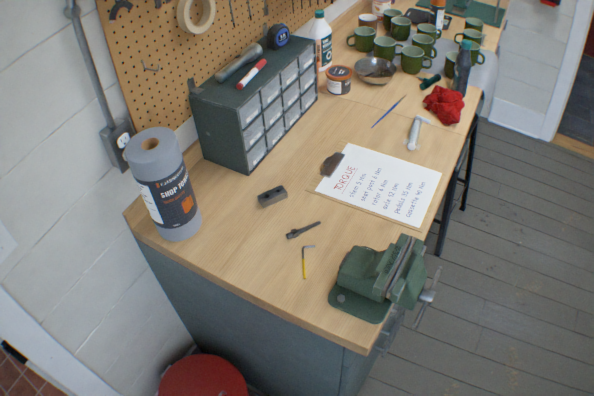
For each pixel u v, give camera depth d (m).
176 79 1.024
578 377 1.488
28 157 0.731
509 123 2.686
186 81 1.060
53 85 0.732
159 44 0.926
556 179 2.347
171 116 1.057
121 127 0.891
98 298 1.040
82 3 0.716
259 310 0.965
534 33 2.192
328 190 1.120
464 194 2.168
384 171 1.157
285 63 1.154
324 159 1.209
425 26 1.640
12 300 0.752
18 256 0.766
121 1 0.744
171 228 0.993
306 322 0.875
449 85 1.450
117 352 1.173
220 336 1.317
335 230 1.034
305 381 1.197
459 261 2.009
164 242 1.032
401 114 1.338
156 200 0.922
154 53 0.923
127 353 1.221
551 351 1.610
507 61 2.423
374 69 1.512
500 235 2.095
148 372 1.360
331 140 1.264
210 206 1.108
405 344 1.734
